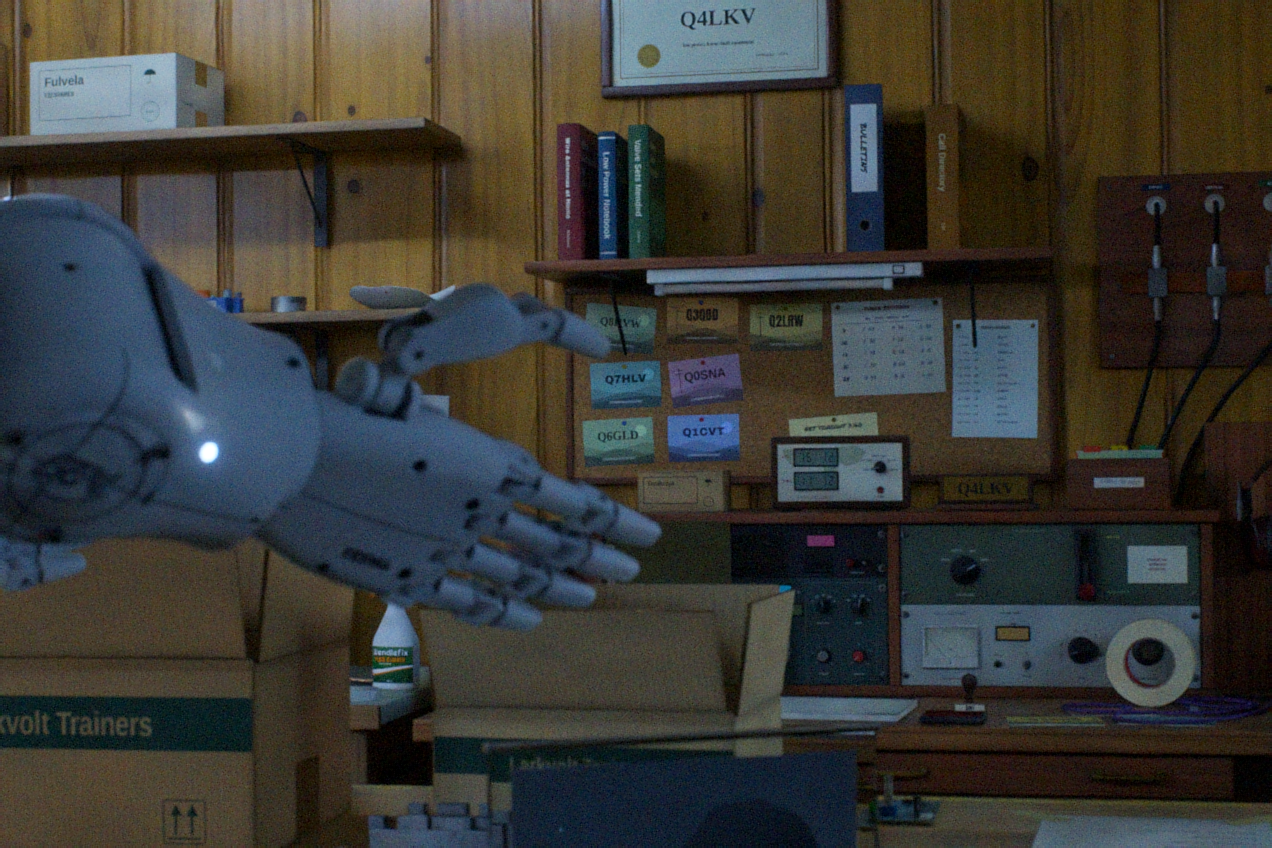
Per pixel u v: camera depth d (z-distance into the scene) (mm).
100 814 1320
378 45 3983
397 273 3969
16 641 1327
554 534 814
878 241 3586
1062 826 1395
